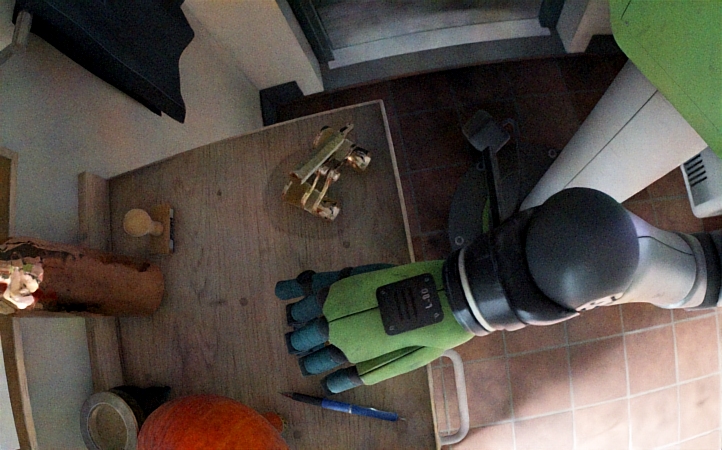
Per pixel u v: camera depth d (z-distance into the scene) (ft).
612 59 3.897
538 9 3.908
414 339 0.951
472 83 4.349
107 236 1.839
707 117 0.827
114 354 1.778
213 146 1.724
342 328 1.002
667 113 1.130
